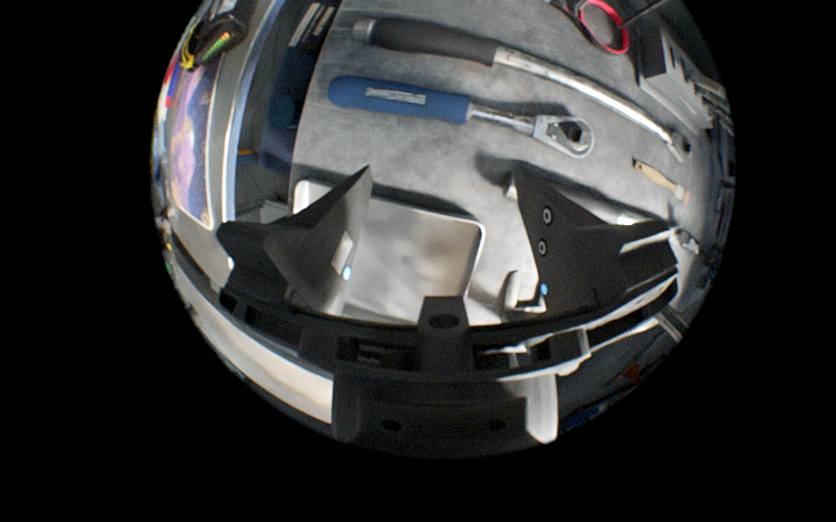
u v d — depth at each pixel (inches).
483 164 9.38
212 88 7.56
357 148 9.41
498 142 9.29
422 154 9.39
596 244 2.39
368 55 9.07
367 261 9.75
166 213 6.57
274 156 35.08
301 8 39.21
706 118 6.57
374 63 9.10
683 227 9.47
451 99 8.24
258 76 40.77
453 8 8.82
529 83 9.06
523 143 9.28
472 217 9.15
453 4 8.79
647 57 8.04
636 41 8.45
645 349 46.42
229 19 5.42
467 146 9.33
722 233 9.48
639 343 46.52
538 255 3.91
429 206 9.56
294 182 9.60
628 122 9.06
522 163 9.35
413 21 7.94
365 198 4.57
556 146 8.56
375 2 8.82
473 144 9.32
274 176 42.64
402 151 9.39
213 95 7.60
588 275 2.48
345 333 2.12
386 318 9.86
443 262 9.68
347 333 2.13
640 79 8.60
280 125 30.73
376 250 9.69
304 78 33.84
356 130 9.35
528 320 2.29
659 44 6.71
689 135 8.92
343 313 9.29
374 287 9.87
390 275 9.79
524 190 4.41
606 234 2.22
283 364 8.25
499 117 8.50
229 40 6.66
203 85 7.54
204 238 8.51
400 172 9.46
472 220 8.74
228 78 7.64
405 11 8.86
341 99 8.25
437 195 9.51
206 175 7.98
